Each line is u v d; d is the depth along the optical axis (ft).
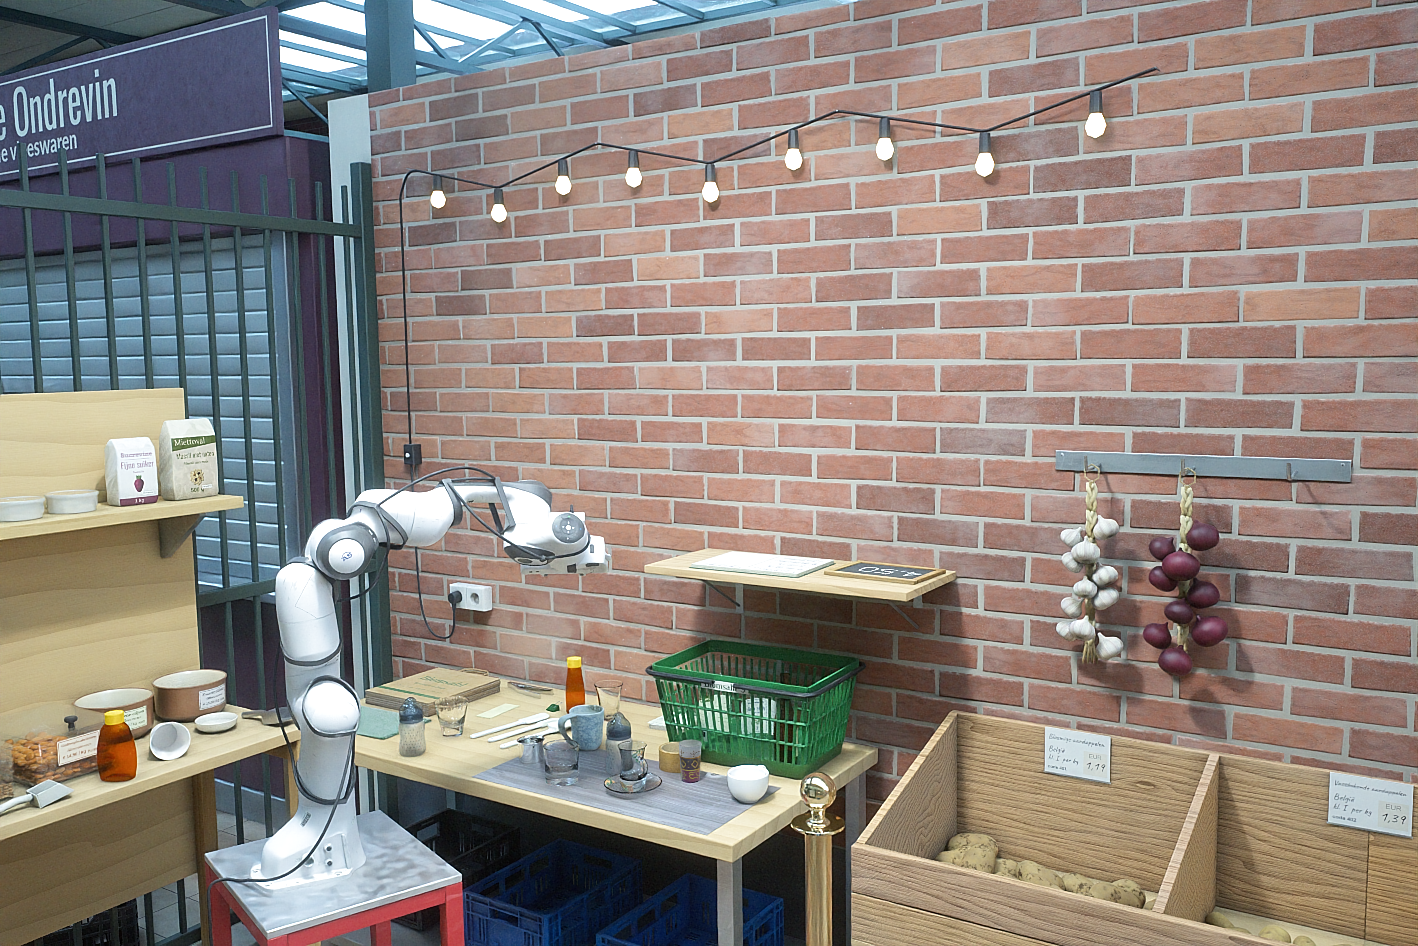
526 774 9.459
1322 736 8.182
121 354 15.659
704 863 11.132
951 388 9.395
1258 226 8.106
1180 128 8.316
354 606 13.501
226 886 7.877
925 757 8.977
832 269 9.865
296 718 7.905
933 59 9.237
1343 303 7.874
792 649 10.156
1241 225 8.164
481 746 10.160
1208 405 8.382
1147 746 8.703
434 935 10.600
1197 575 8.528
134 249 15.270
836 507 10.054
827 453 10.056
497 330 11.929
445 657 12.758
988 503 9.322
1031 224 8.938
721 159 10.229
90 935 10.985
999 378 9.180
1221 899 8.519
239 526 14.622
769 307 10.230
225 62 13.524
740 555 10.195
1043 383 9.004
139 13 28.469
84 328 16.045
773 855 10.705
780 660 10.495
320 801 7.851
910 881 7.873
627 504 11.241
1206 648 8.538
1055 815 9.128
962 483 9.420
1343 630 8.047
